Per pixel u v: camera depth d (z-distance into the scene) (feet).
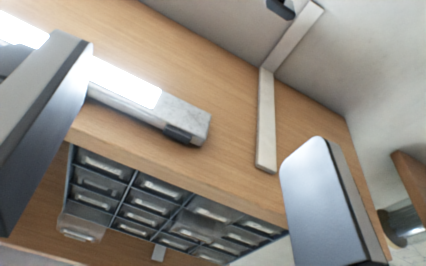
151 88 0.709
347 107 1.333
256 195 0.731
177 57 0.964
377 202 1.880
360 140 1.479
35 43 0.612
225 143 0.802
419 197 1.261
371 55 1.125
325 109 1.314
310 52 1.154
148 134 0.681
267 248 2.725
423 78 1.167
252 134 0.894
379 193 1.802
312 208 0.233
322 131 1.153
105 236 1.541
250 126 0.917
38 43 0.616
